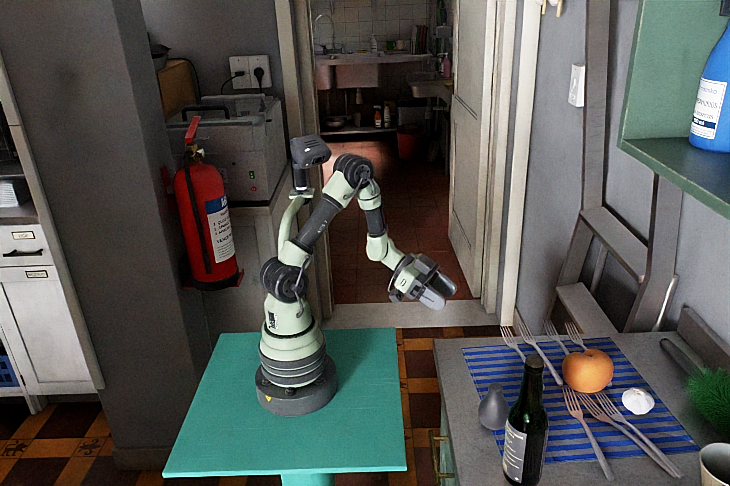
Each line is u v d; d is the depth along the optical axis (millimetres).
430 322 2788
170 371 1824
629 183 1435
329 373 1185
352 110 6495
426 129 5684
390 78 6332
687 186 710
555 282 2069
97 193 1553
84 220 1589
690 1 804
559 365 1110
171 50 2191
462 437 949
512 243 2528
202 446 1072
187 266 1735
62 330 2127
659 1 805
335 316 2880
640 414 977
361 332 1399
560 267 2005
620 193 1490
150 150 1531
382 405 1153
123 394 1868
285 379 1116
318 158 1306
